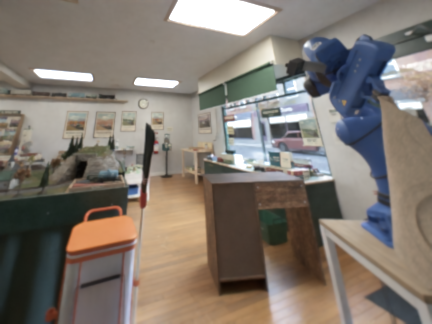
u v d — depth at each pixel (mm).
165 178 5248
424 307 393
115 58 3634
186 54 3503
